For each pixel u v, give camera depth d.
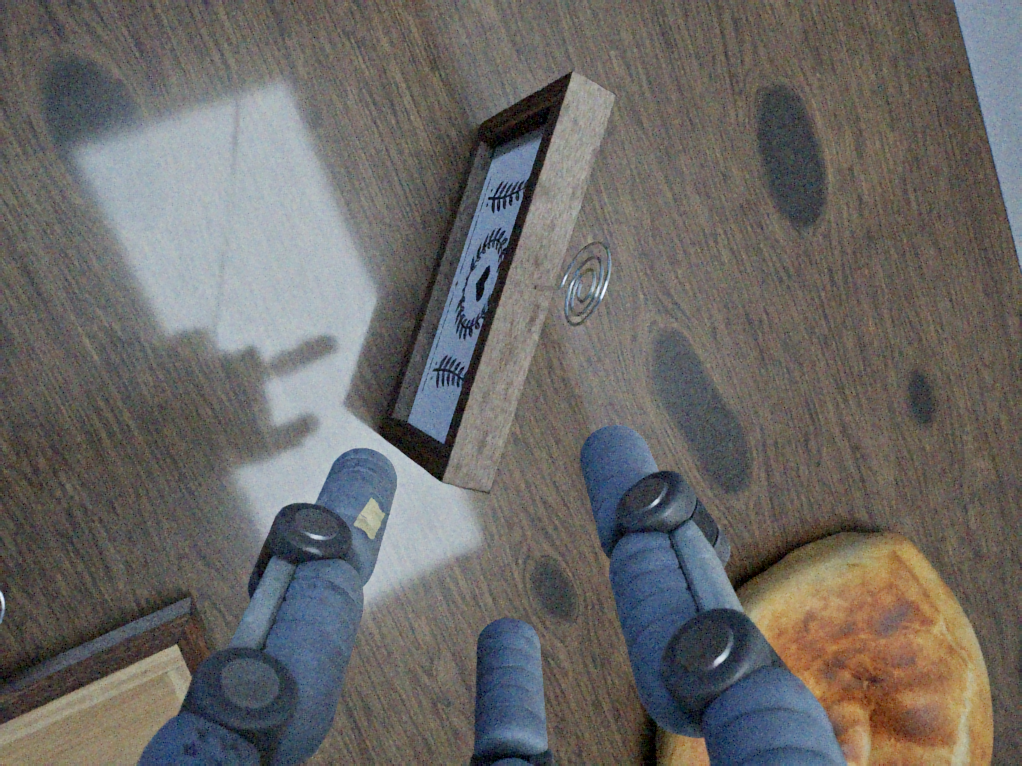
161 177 0.348
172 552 0.363
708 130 0.435
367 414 0.387
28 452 0.341
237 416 0.367
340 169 0.373
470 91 0.390
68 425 0.345
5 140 0.328
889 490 0.498
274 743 0.117
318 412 0.379
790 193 0.455
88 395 0.346
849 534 0.474
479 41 0.389
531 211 0.297
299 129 0.365
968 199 0.499
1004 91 0.478
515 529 0.418
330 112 0.369
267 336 0.369
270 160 0.362
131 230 0.346
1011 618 0.543
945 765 0.470
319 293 0.375
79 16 0.333
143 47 0.342
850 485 0.488
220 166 0.356
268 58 0.359
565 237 0.302
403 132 0.381
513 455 0.414
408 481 0.396
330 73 0.368
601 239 0.419
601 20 0.409
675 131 0.428
